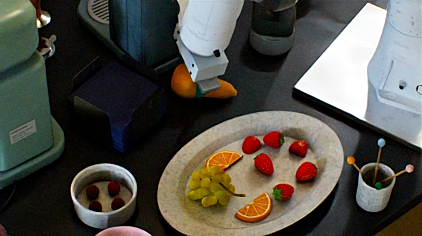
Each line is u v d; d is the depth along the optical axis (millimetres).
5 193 1644
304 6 2030
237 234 1575
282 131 1755
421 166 1725
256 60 1906
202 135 1725
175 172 1664
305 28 1980
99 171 1648
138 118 1697
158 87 1712
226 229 1585
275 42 1887
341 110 1799
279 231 1611
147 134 1755
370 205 1634
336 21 2000
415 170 1718
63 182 1668
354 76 1863
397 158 1737
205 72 1689
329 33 1972
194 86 1779
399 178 1703
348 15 2015
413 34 1732
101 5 1965
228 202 1642
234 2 1537
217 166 1688
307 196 1646
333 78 1857
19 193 1646
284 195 1631
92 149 1724
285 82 1865
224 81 1814
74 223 1606
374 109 1802
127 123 1686
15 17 1448
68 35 1937
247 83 1859
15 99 1541
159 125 1772
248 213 1617
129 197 1641
